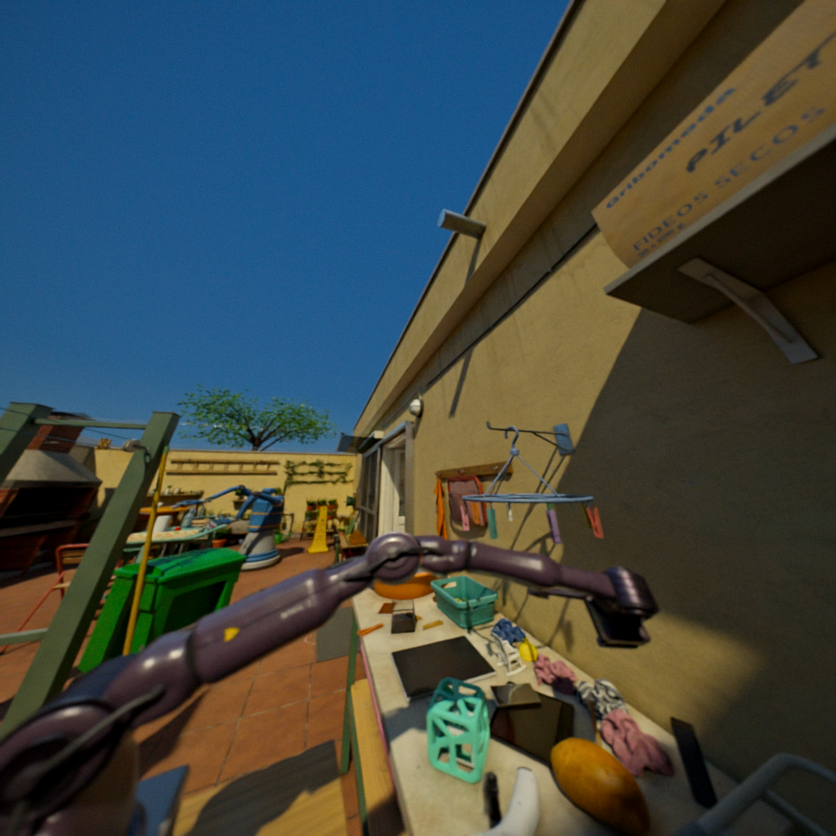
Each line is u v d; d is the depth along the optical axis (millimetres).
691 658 463
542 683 590
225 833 332
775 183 279
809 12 278
